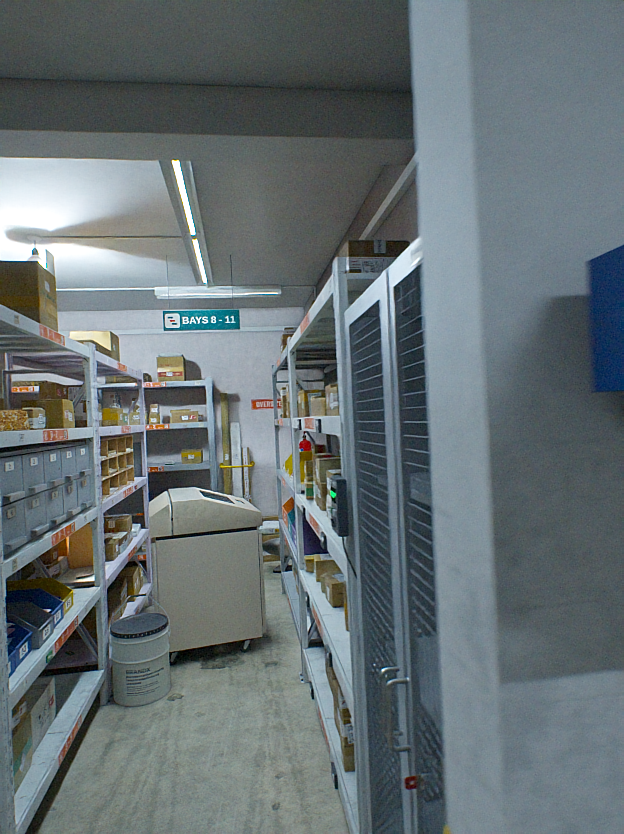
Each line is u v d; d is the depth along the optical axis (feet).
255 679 10.507
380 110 7.154
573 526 1.544
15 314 6.552
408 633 3.221
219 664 11.227
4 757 5.736
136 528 14.091
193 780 7.627
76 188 9.655
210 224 11.720
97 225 11.475
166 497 12.214
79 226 11.485
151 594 15.028
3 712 5.753
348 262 6.411
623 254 1.310
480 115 1.513
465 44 1.532
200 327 13.801
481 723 1.634
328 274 15.200
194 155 7.356
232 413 20.574
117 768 7.972
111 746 8.527
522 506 1.523
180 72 6.593
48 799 7.373
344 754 6.664
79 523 8.718
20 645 6.676
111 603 11.587
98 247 12.885
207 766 7.922
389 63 6.604
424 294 1.953
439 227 1.784
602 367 1.404
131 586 13.464
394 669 3.426
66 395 10.396
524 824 1.519
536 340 1.532
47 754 7.325
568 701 1.539
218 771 7.798
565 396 1.543
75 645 10.952
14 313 6.523
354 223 11.737
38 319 7.628
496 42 1.521
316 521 7.547
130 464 13.713
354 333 4.423
